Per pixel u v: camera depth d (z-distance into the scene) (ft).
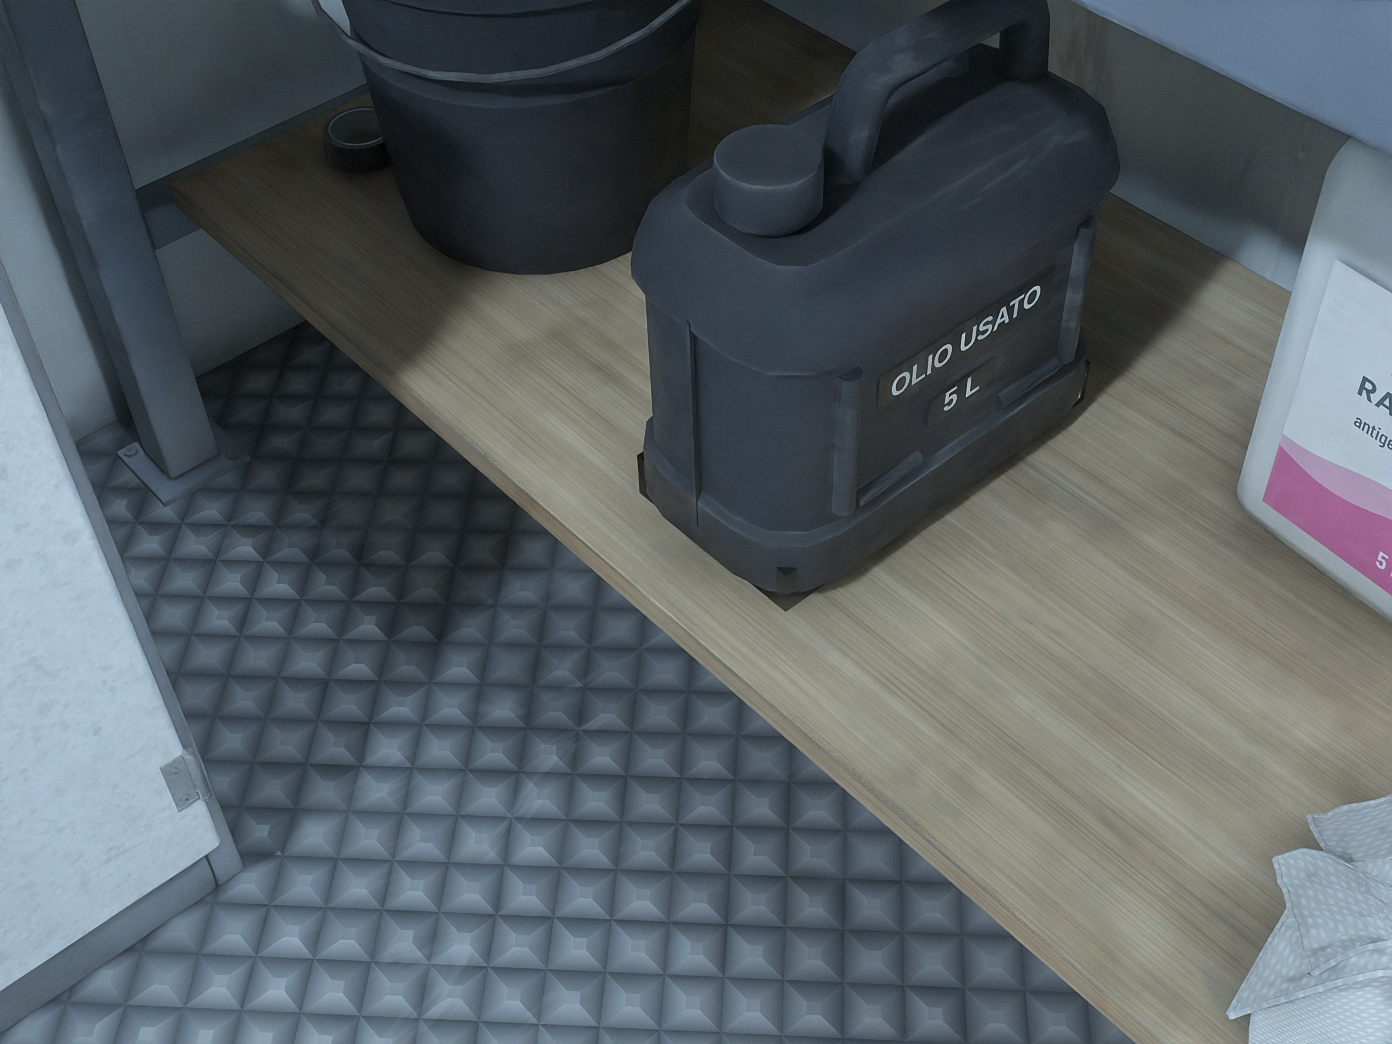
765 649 2.703
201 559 3.903
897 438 2.647
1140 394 3.075
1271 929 2.346
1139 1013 2.268
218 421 4.213
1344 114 1.163
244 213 3.518
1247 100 3.244
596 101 3.063
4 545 2.462
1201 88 3.312
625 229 3.333
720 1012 3.111
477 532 3.936
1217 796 2.494
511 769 3.486
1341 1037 2.143
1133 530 2.852
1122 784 2.513
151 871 3.074
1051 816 2.479
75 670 2.686
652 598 2.783
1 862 2.807
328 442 4.152
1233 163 3.344
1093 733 2.576
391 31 2.981
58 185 3.501
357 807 3.434
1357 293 2.403
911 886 3.276
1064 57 3.541
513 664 3.671
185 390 3.934
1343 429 2.543
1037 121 2.576
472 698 3.612
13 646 2.575
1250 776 2.516
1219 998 2.279
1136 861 2.424
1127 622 2.719
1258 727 2.575
